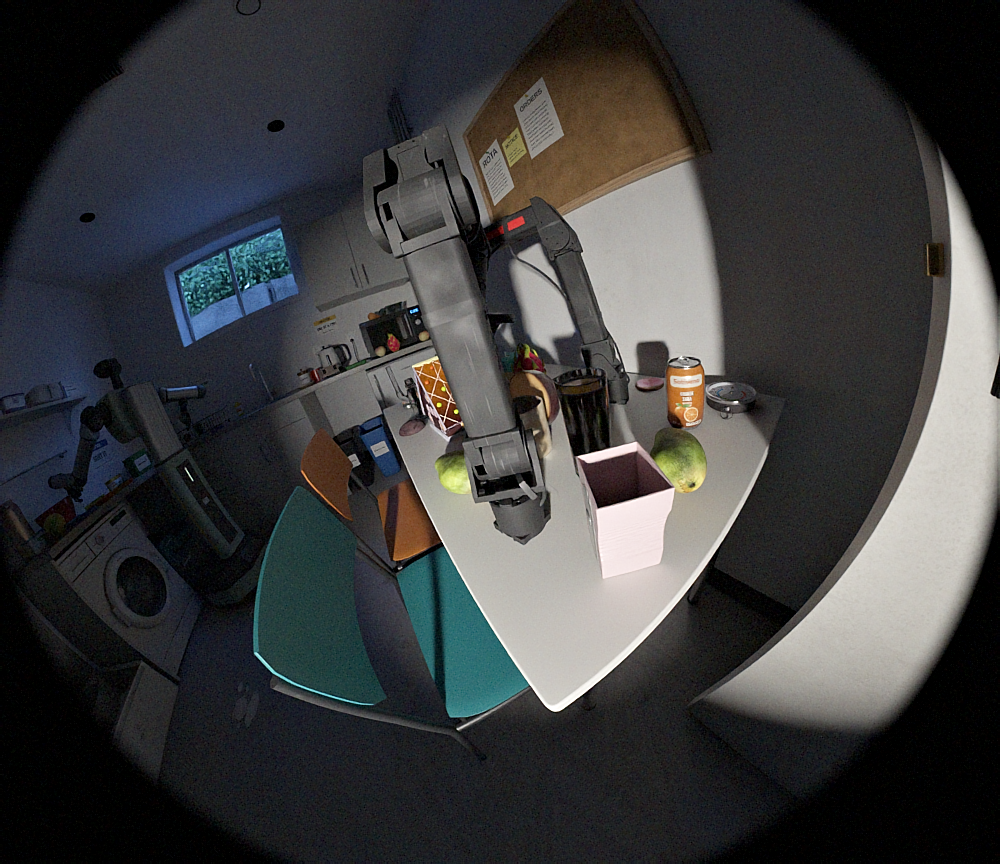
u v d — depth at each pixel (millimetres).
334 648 237
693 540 216
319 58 526
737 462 280
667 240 456
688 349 529
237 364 1728
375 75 781
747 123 194
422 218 181
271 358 1873
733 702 206
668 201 406
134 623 378
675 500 274
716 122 234
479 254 462
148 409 747
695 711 306
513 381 568
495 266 1068
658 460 284
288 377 1975
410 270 202
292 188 1505
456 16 403
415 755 374
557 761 325
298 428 1612
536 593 227
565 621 191
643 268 541
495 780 298
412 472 525
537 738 398
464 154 859
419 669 659
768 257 297
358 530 1484
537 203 424
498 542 306
